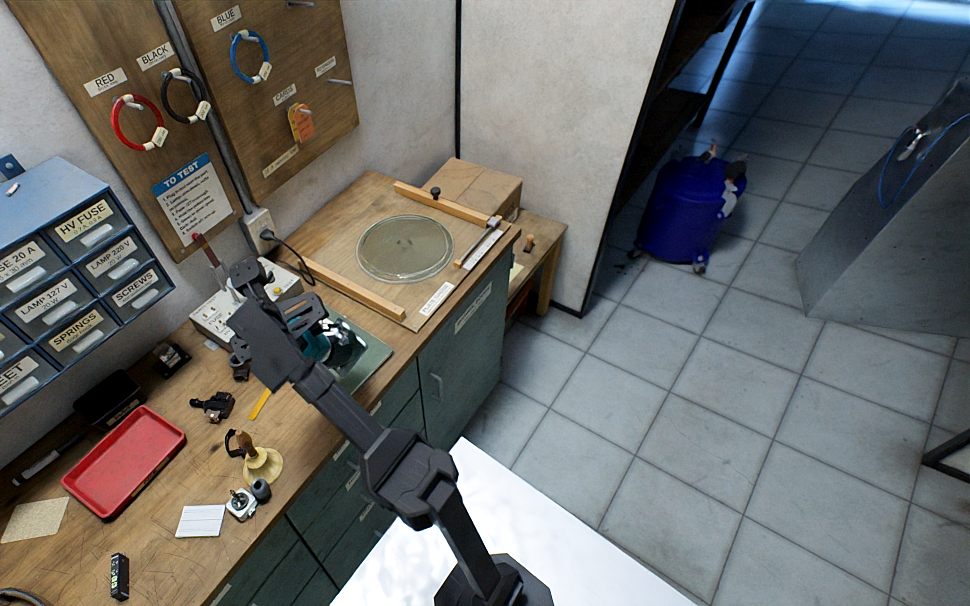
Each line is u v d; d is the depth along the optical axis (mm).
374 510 1550
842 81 3173
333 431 1135
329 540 1365
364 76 1535
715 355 2169
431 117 1900
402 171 1899
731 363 2140
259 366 678
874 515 1777
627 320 2317
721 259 2474
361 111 1587
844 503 1802
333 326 994
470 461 1119
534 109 1812
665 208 2288
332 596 1568
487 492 1075
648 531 1790
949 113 1728
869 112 2979
